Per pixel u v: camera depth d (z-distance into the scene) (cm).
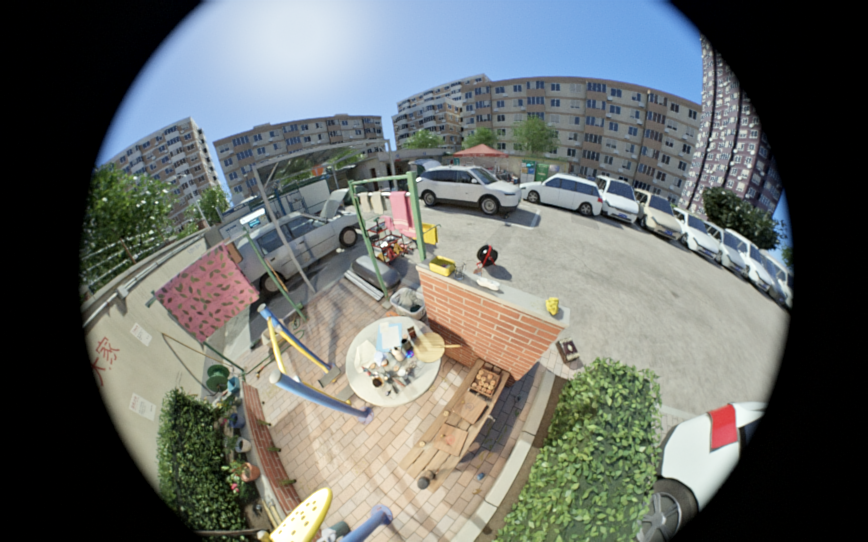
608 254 311.6
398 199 120.0
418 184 646.9
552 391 123.6
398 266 343.4
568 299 225.9
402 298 241.9
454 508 58.4
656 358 105.1
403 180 1258.0
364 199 146.8
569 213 562.4
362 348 123.7
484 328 111.7
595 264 286.6
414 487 74.9
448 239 420.0
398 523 47.1
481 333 117.3
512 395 136.7
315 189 548.2
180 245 133.6
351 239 441.0
